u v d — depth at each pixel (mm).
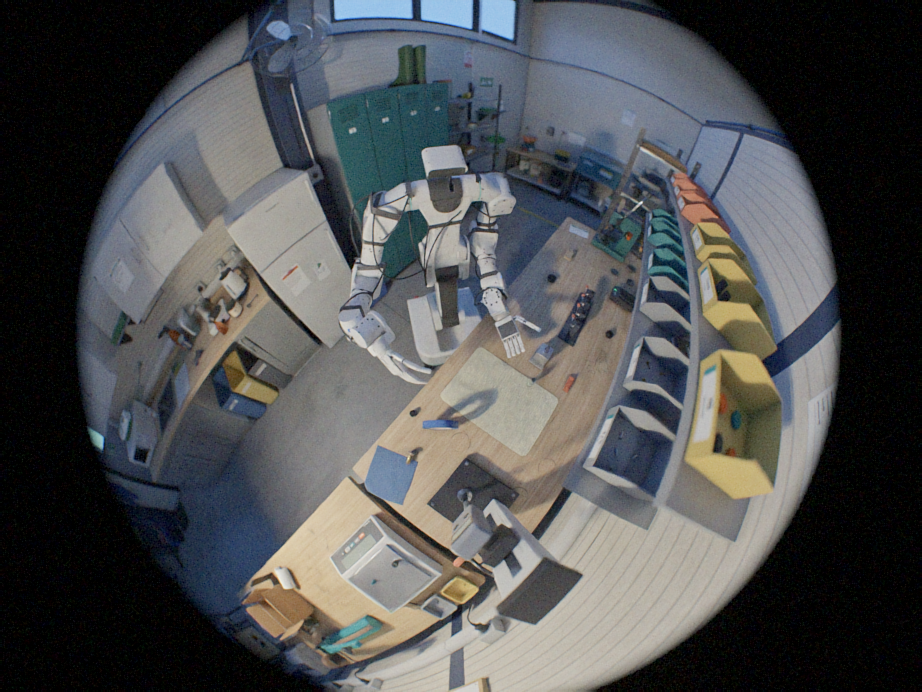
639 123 1764
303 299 1395
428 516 655
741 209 310
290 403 1681
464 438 805
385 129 1136
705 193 500
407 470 740
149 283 438
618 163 2565
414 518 649
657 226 782
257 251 917
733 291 243
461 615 455
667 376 465
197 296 992
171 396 821
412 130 1298
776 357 141
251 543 904
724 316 208
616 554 294
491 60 1570
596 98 1884
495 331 1029
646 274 660
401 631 349
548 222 2943
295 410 1654
